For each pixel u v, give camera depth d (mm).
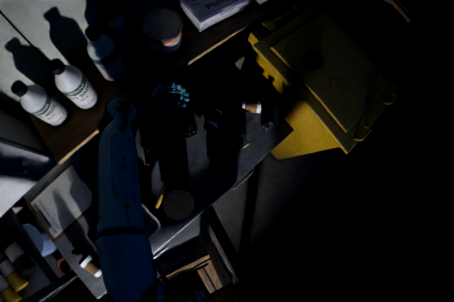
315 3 1815
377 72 1181
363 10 1577
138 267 319
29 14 404
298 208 2012
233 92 1204
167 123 1109
